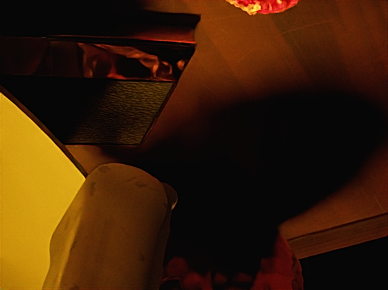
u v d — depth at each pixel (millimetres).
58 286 124
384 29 288
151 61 272
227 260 343
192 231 349
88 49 263
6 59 262
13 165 259
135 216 135
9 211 283
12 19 258
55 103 286
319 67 302
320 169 367
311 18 277
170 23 270
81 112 293
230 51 287
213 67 293
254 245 352
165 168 349
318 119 332
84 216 134
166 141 331
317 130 339
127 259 128
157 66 275
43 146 241
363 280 957
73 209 140
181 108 313
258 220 366
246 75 300
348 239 437
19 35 253
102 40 261
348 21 281
